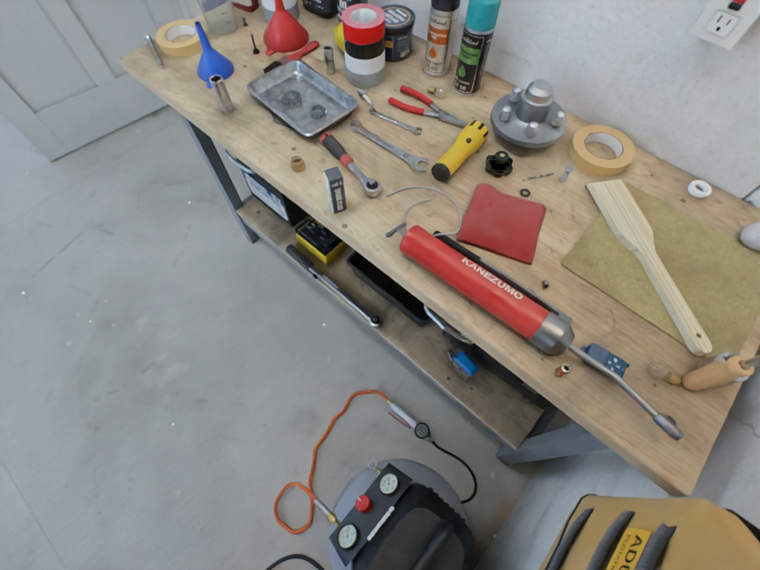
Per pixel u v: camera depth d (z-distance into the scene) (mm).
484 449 1358
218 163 1342
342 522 1000
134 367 1500
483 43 822
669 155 822
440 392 1450
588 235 739
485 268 694
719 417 587
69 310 1613
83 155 2025
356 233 747
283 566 1205
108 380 1477
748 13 573
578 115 898
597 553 498
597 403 597
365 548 935
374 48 866
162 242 1769
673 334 646
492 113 833
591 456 1023
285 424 1400
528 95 772
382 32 853
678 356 631
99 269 1704
